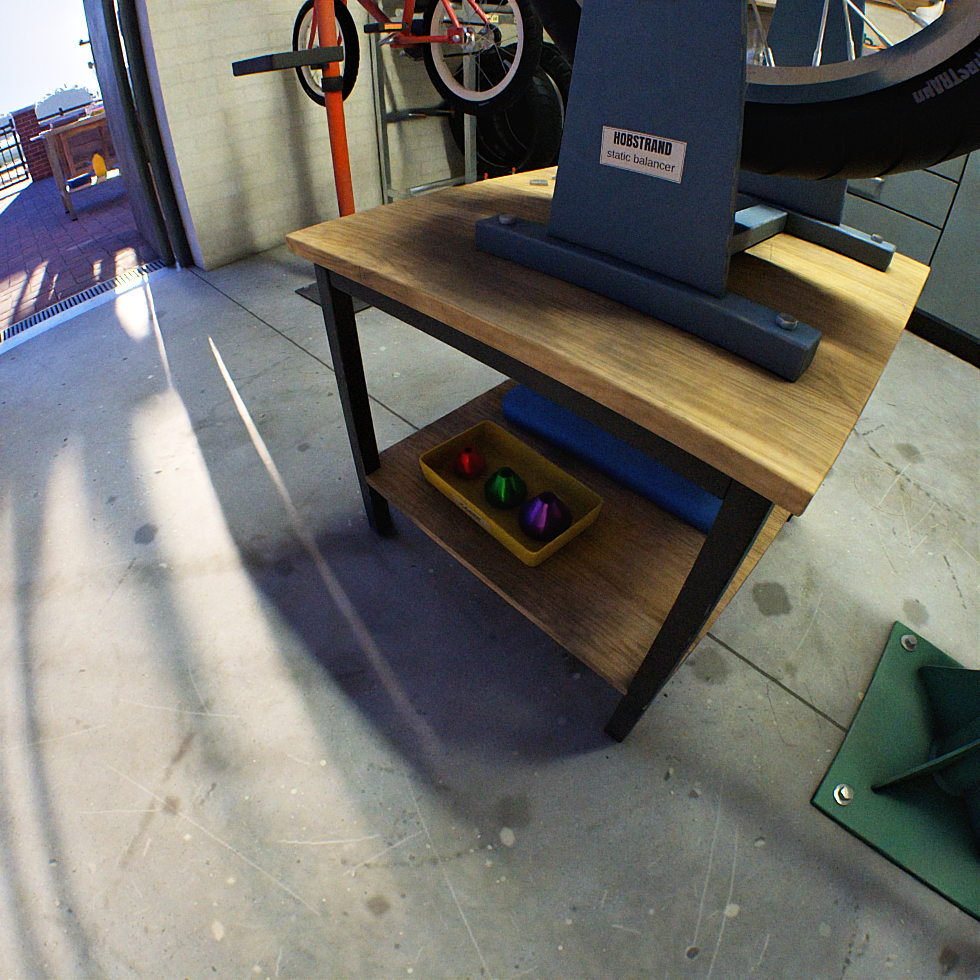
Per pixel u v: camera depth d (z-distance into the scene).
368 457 0.785
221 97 1.477
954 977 0.341
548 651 0.749
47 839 0.500
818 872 0.494
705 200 0.324
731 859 0.524
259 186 1.780
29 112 4.516
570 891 0.513
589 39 0.307
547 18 0.436
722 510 0.339
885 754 0.584
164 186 1.642
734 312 0.343
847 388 0.332
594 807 0.587
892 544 0.868
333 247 0.512
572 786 0.608
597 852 0.546
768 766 0.606
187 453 1.064
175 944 0.438
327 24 1.039
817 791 0.565
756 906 0.477
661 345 0.364
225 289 1.681
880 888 0.461
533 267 0.455
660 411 0.312
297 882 0.514
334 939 0.468
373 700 0.694
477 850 0.552
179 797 0.576
